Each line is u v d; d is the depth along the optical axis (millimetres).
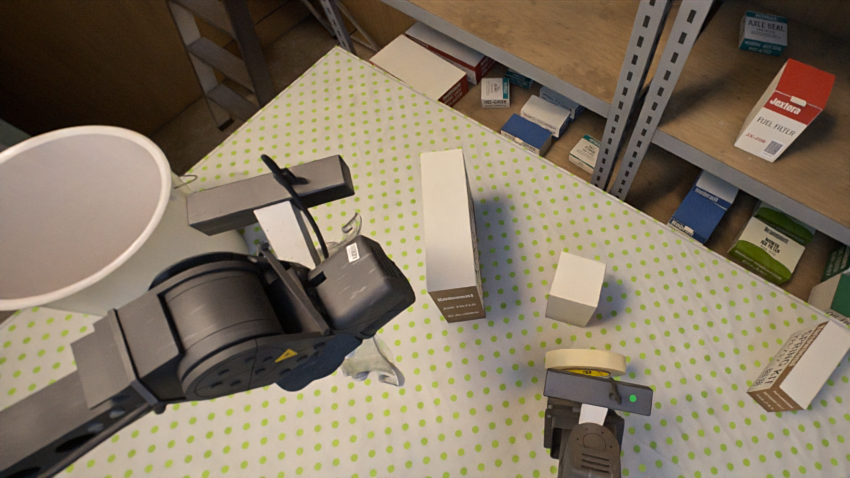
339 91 1037
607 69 893
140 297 260
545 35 930
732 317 830
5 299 588
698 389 774
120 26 1642
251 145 968
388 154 966
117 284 608
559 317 792
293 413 742
